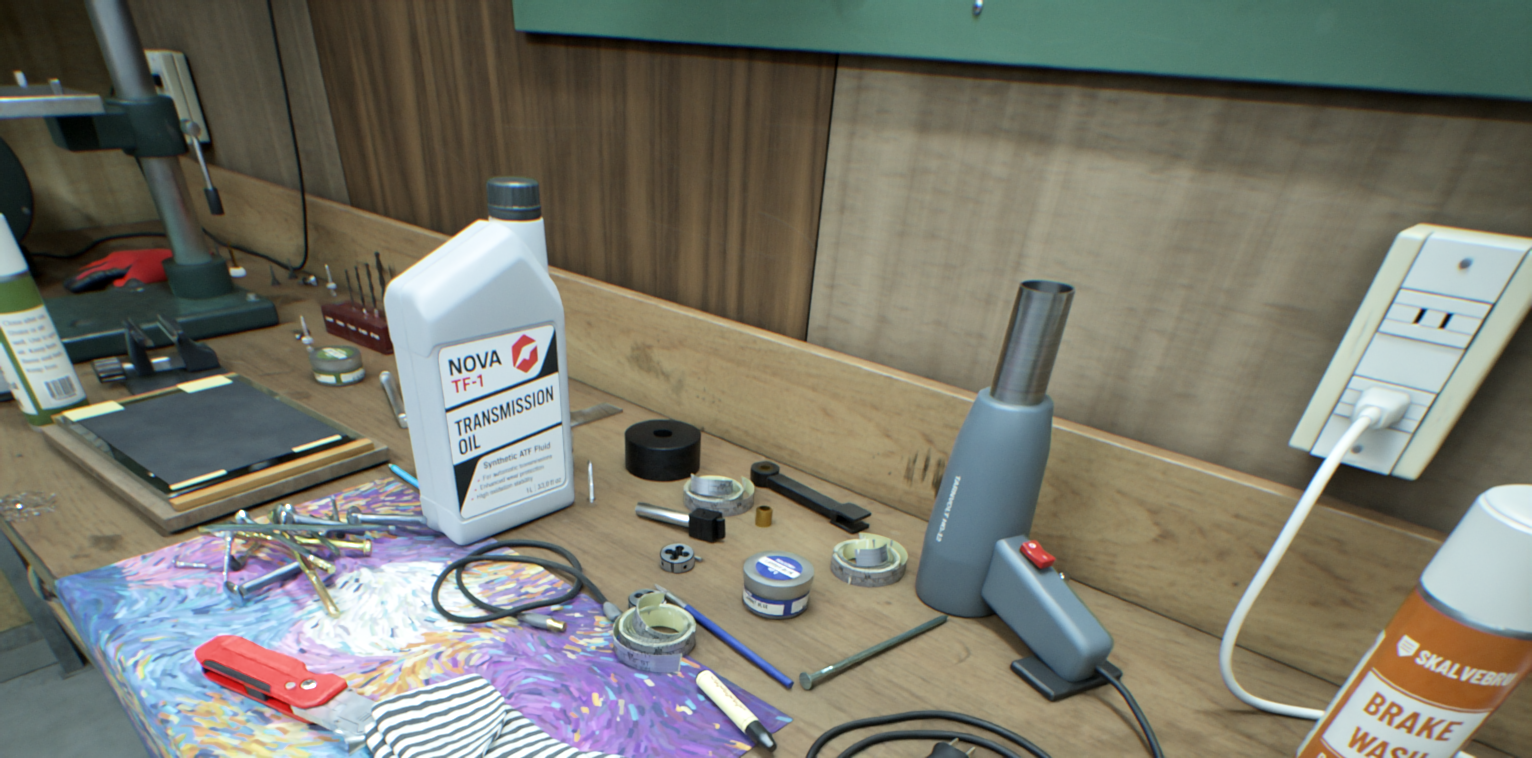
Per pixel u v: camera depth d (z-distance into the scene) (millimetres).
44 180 1605
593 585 680
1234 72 505
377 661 611
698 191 829
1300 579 602
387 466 864
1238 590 634
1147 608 690
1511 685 423
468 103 998
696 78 773
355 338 1153
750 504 808
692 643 628
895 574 708
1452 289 461
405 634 637
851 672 617
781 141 744
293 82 1234
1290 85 501
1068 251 625
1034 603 607
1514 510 389
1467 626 412
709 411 931
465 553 731
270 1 1121
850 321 779
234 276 1414
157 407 892
